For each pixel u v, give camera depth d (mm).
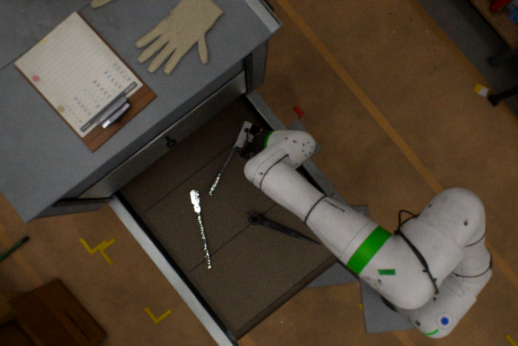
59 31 783
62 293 1897
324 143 2012
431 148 2010
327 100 2026
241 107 1154
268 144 911
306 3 2060
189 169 1142
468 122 2019
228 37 786
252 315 1116
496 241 1980
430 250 580
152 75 781
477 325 1954
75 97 775
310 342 1948
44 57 780
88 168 769
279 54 2042
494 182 1999
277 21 1119
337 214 675
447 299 847
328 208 691
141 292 1964
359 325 1954
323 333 1951
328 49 2044
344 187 1998
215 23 788
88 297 1963
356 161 2006
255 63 912
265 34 786
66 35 783
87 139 770
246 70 880
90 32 783
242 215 1134
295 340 1949
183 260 1126
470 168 2004
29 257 1975
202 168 1142
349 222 656
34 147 772
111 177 900
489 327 1953
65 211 905
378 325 1085
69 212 936
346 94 2028
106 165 816
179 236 1130
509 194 1995
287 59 2040
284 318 1956
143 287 1966
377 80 2033
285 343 1948
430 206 639
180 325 1954
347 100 2026
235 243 1129
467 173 2002
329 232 671
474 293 853
